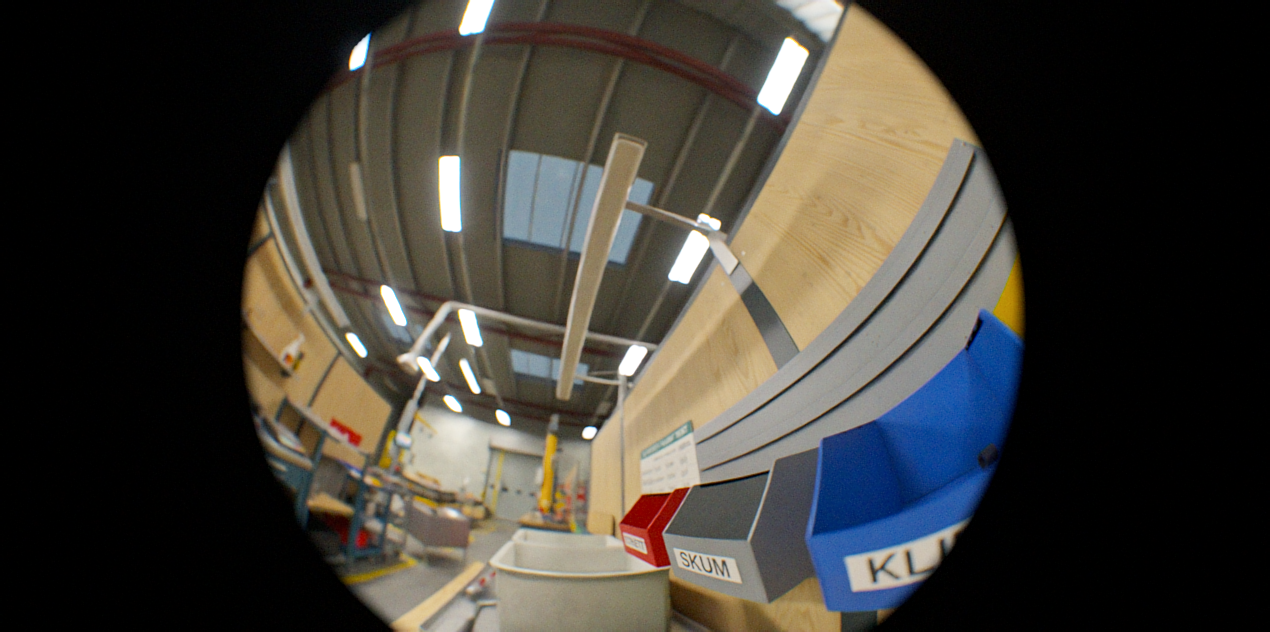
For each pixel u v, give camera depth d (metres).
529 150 2.992
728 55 1.723
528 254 4.504
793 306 0.365
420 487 2.104
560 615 0.174
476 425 8.661
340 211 2.479
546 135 2.844
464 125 1.869
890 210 0.173
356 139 1.521
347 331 5.095
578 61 1.956
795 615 0.098
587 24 1.453
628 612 0.205
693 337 0.719
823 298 0.301
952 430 0.063
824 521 0.074
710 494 0.249
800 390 0.308
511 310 5.633
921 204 0.120
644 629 0.177
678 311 5.736
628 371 5.627
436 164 2.643
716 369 0.565
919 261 0.136
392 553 0.713
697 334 0.699
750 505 0.245
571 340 0.997
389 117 1.577
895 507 0.078
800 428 0.285
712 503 0.240
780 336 0.384
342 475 0.591
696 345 0.691
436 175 2.795
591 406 9.923
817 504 0.082
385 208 3.023
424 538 1.100
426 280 4.675
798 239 0.366
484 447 8.054
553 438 5.198
